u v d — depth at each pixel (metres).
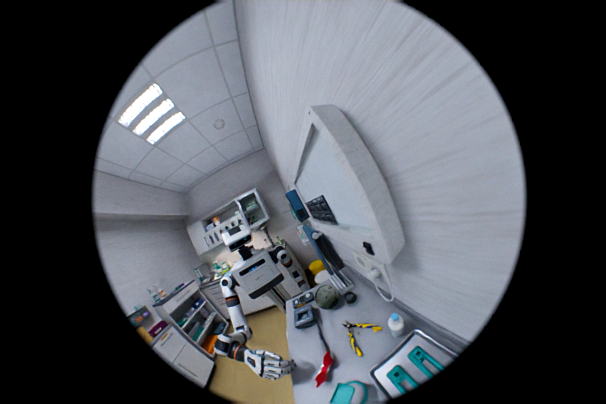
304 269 1.966
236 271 0.495
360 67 0.073
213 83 0.486
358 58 0.064
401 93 0.061
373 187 0.136
